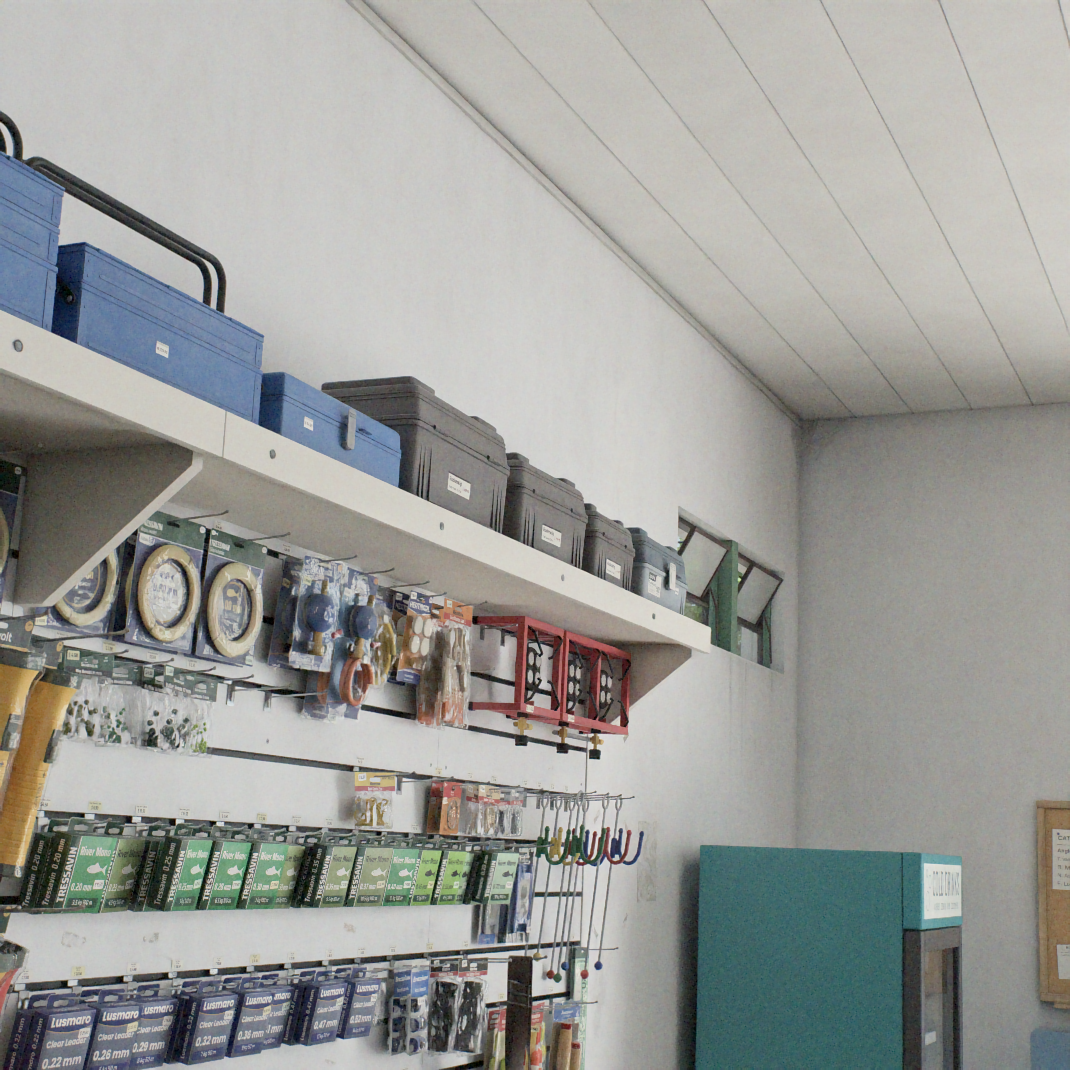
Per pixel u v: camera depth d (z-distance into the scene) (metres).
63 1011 2.103
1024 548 5.526
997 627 5.513
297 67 2.902
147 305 2.026
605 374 4.198
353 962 2.936
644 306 4.484
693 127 3.588
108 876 2.228
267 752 2.691
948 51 3.211
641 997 4.247
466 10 3.129
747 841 5.141
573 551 3.219
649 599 3.594
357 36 3.102
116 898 2.261
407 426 2.633
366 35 3.134
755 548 5.353
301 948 2.759
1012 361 5.134
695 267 4.433
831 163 3.743
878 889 4.315
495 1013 3.365
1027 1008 5.252
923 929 4.414
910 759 5.546
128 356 1.987
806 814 5.651
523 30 3.196
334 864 2.702
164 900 2.289
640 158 3.758
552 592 3.049
